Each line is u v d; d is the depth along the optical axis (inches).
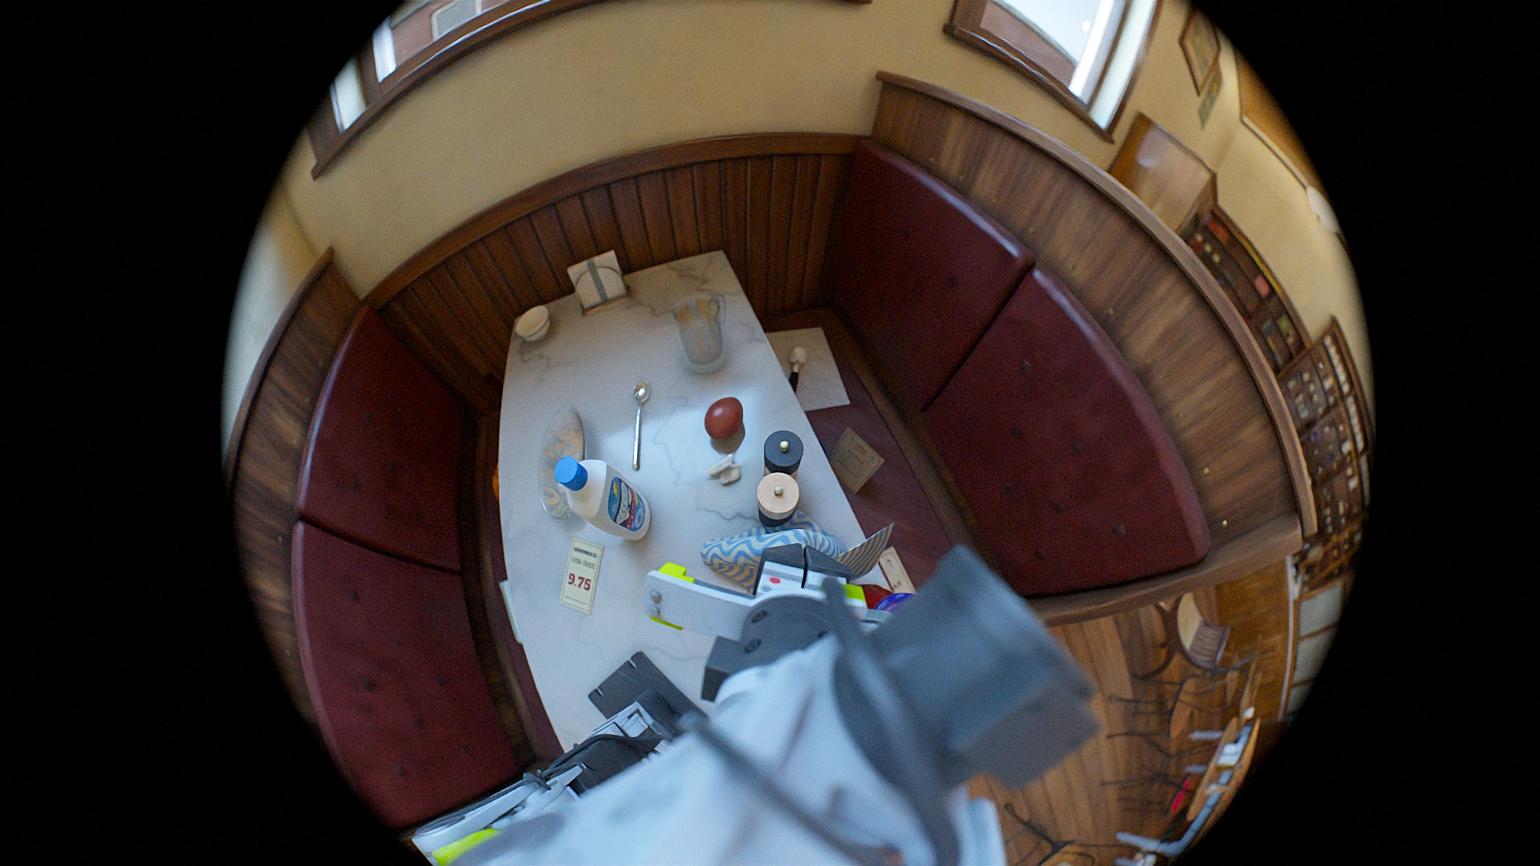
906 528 30.26
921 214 21.36
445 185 10.86
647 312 25.89
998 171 15.40
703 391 22.66
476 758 7.37
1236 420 6.12
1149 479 10.98
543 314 23.64
